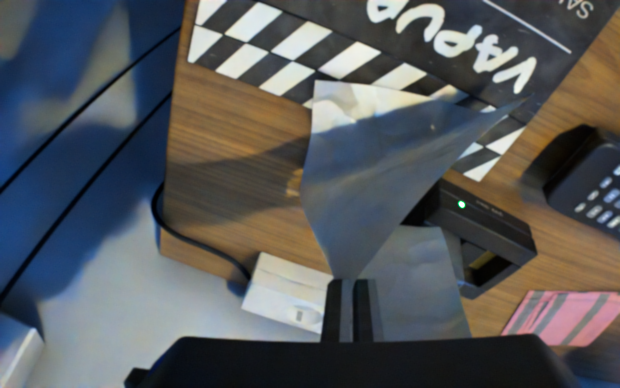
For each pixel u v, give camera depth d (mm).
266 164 309
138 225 463
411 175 182
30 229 407
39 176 458
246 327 420
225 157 312
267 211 346
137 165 525
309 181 280
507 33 199
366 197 189
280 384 79
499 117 185
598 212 243
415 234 240
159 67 693
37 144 490
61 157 490
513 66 211
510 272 294
